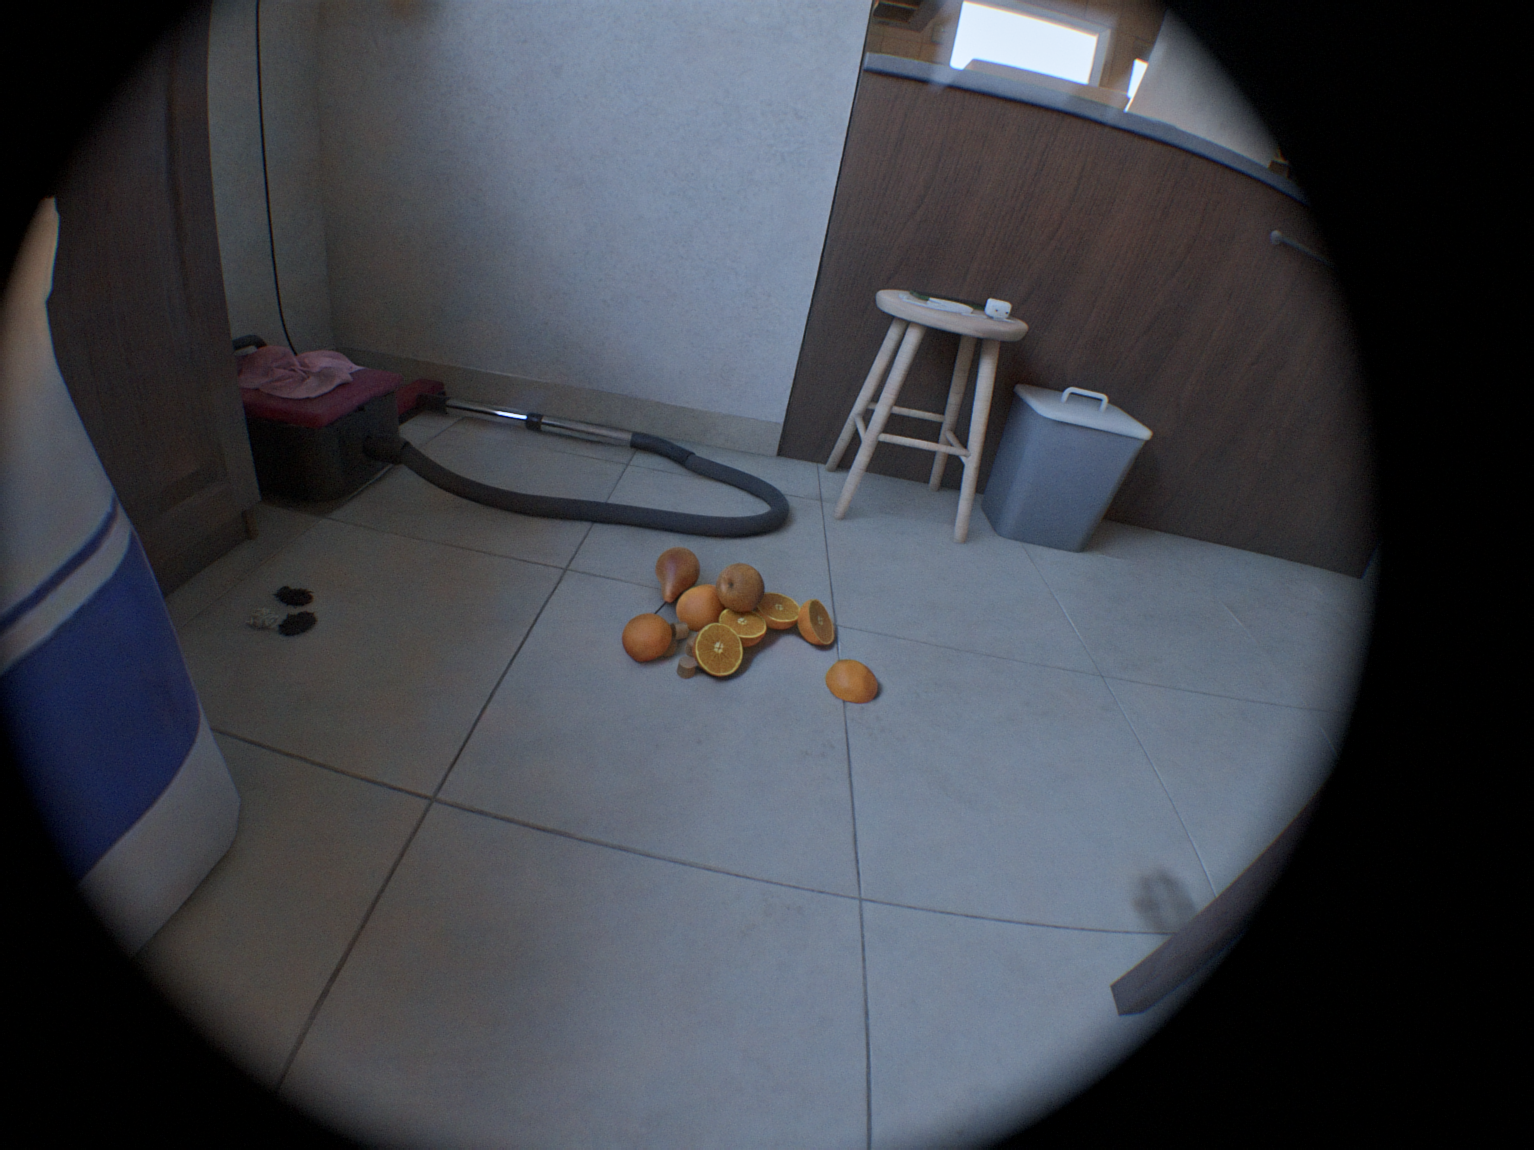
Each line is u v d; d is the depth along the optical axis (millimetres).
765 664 872
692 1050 447
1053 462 1216
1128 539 1417
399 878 538
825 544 1203
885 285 1342
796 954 527
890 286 1341
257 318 1329
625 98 1249
